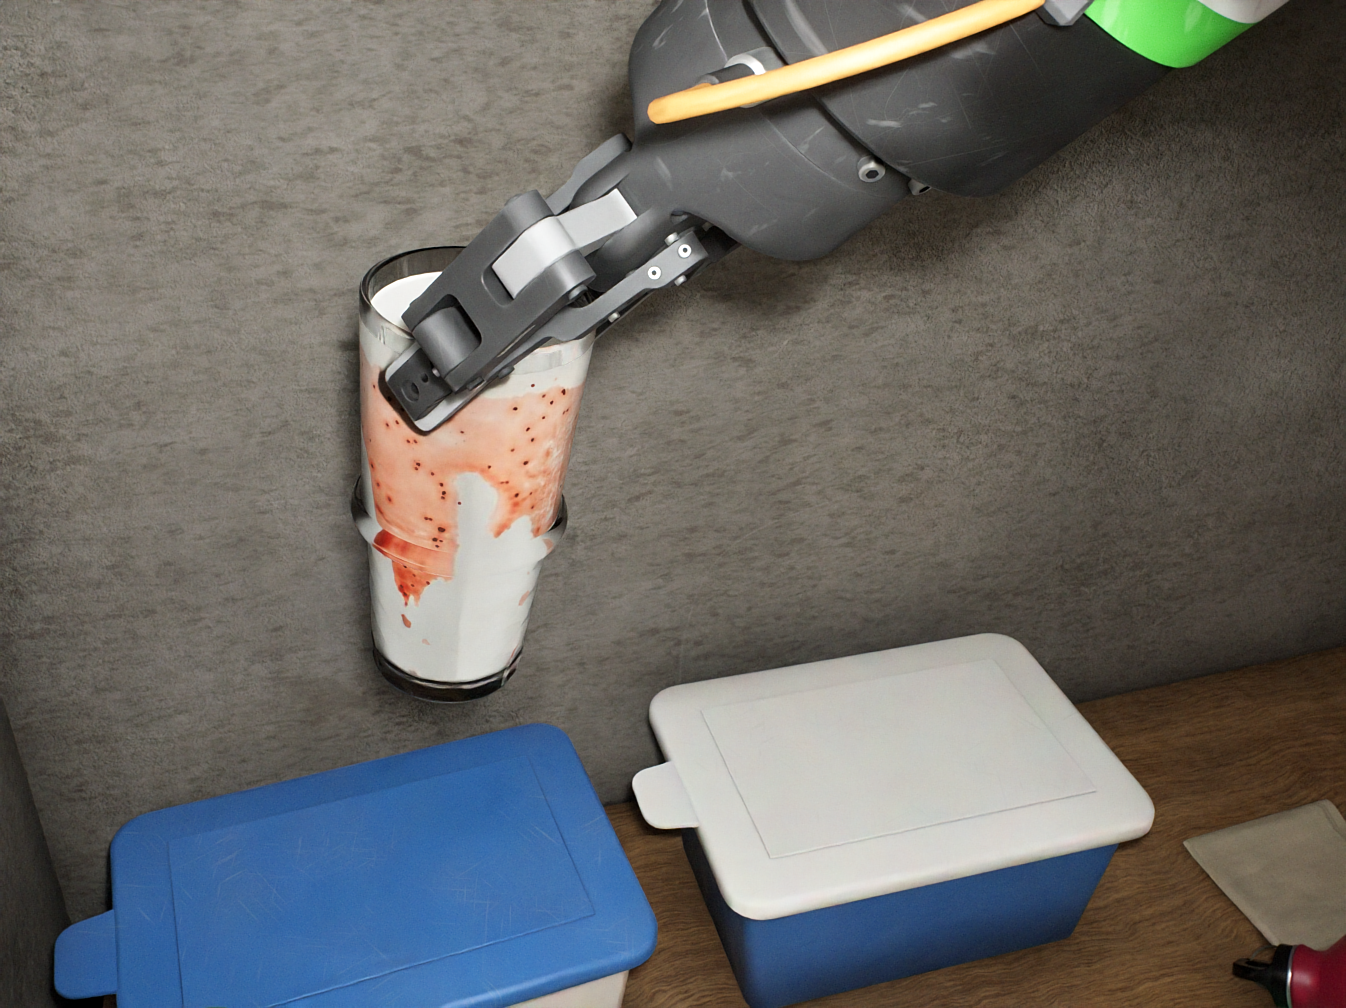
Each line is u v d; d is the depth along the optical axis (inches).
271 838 26.89
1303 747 36.79
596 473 29.15
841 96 10.73
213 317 24.72
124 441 25.38
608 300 13.80
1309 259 32.63
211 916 25.17
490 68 24.04
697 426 29.37
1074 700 38.28
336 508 27.55
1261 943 30.94
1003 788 28.65
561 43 24.22
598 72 24.70
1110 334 31.81
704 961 30.11
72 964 24.27
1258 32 28.85
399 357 15.18
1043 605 35.85
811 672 31.96
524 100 24.53
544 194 25.56
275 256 24.52
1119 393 32.86
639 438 29.05
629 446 29.07
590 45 24.40
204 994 23.68
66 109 22.17
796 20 10.56
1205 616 38.25
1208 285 32.02
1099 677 38.11
